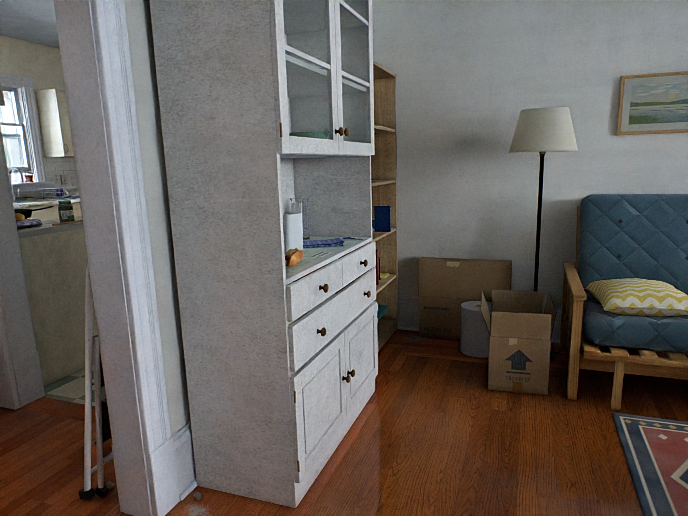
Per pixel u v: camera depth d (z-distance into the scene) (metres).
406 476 1.984
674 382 2.739
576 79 3.048
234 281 1.713
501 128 3.247
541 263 3.328
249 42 1.522
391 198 3.519
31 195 5.872
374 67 2.986
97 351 1.763
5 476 2.057
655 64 2.898
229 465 1.885
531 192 3.262
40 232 2.844
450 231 3.491
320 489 1.920
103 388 2.860
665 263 2.790
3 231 2.522
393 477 1.980
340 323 2.119
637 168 3.032
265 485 1.845
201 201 1.694
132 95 1.572
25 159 5.870
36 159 5.912
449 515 1.760
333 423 2.095
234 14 1.521
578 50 3.015
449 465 2.048
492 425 2.347
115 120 1.512
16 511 1.842
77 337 3.111
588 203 2.962
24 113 5.787
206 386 1.847
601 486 1.892
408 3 3.289
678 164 2.957
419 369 3.003
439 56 3.288
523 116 2.859
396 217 3.538
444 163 3.413
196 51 1.589
